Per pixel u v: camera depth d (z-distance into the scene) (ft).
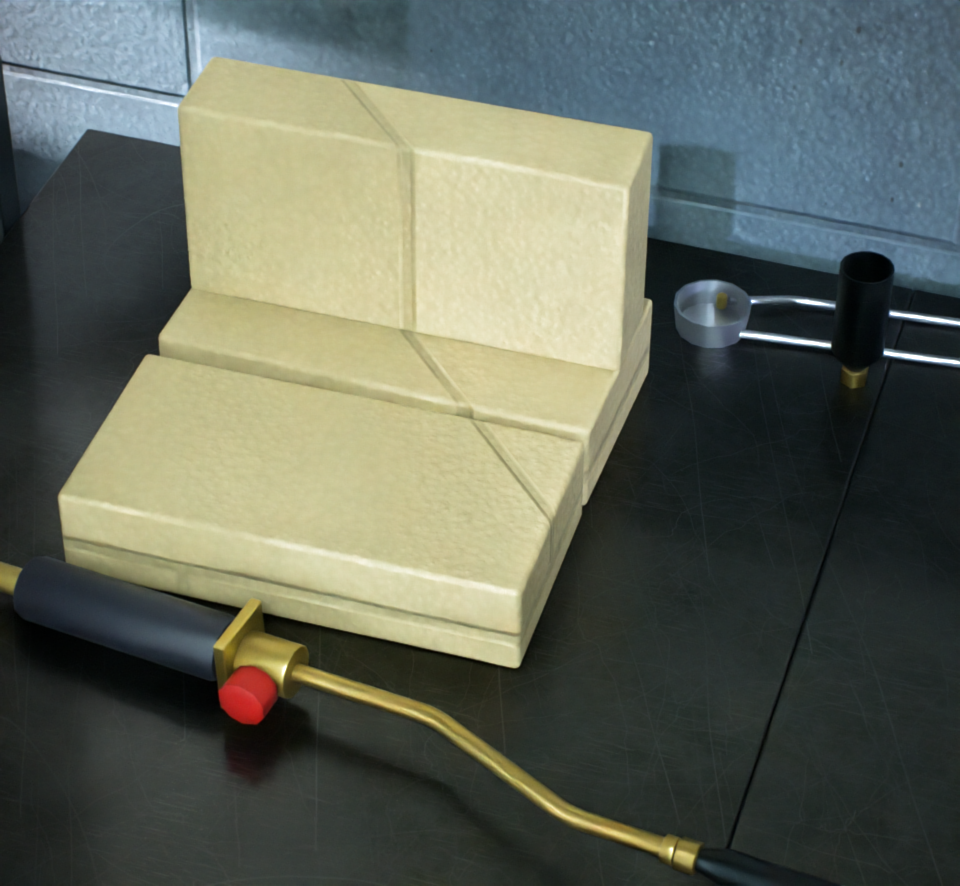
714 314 4.913
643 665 4.261
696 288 4.914
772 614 4.347
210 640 4.146
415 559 4.199
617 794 4.060
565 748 4.128
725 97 4.918
